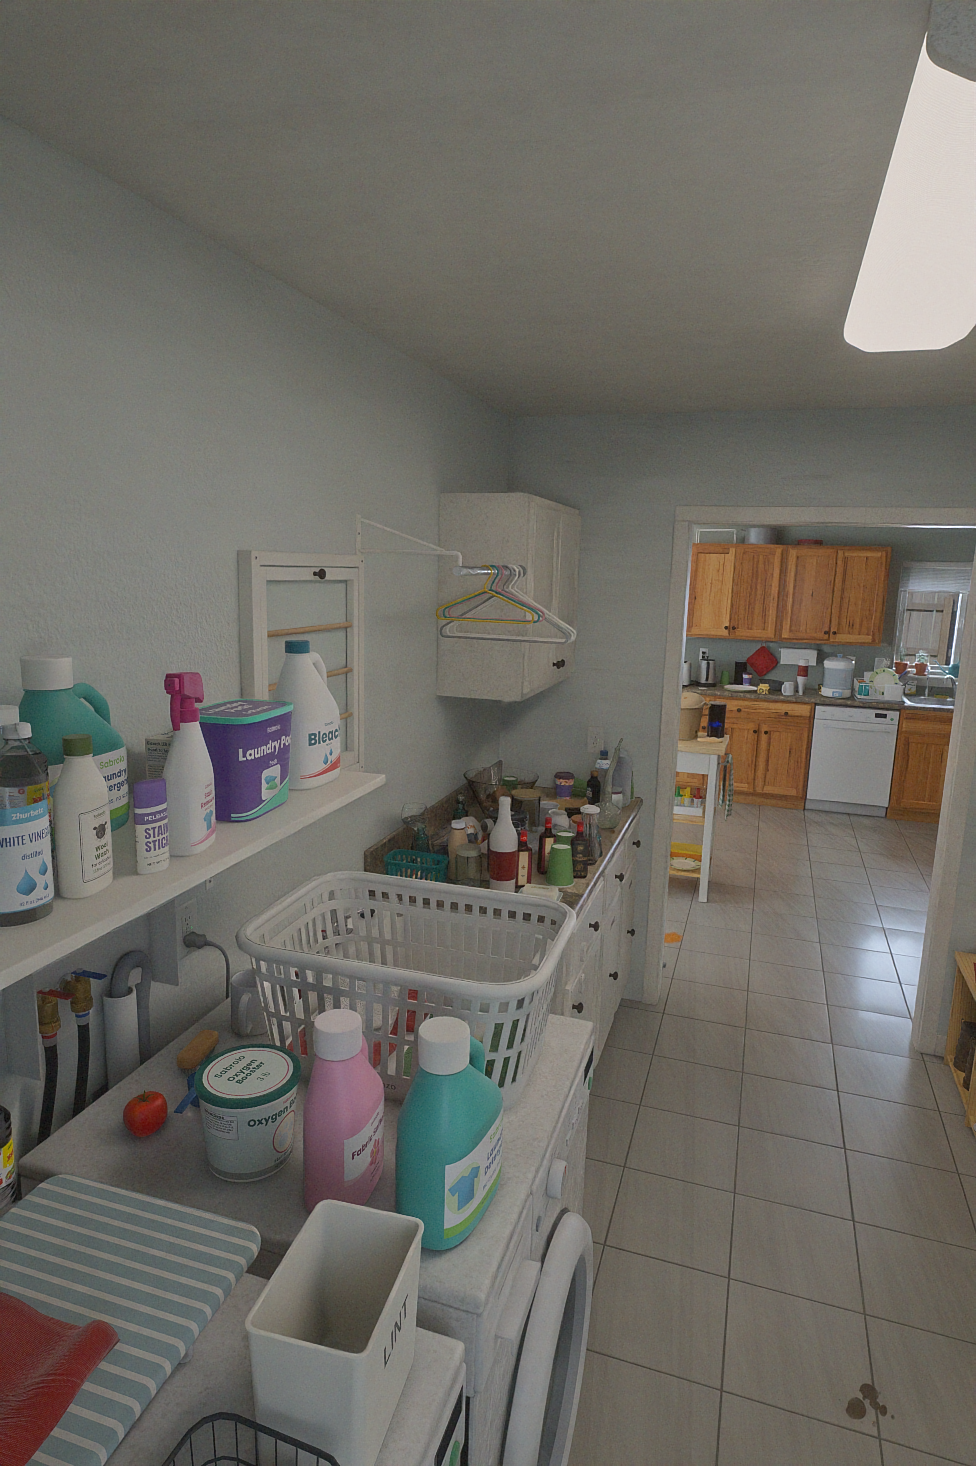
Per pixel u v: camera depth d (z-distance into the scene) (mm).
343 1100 1114
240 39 1002
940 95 967
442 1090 1078
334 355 2107
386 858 2553
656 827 3558
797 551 6729
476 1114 1099
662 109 1127
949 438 3009
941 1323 2156
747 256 1642
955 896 3247
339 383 2142
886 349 1995
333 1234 947
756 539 6864
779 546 6782
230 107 1154
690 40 979
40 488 1306
